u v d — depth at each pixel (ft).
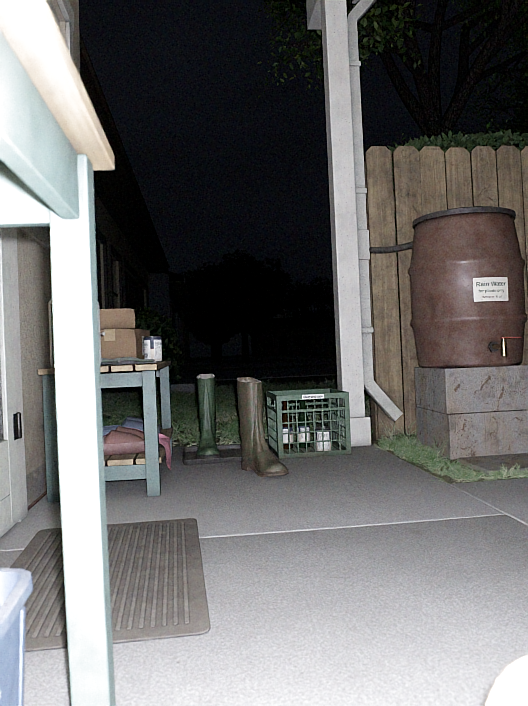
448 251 8.504
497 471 7.216
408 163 10.331
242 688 2.788
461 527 5.127
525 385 8.562
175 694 2.756
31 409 6.656
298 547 4.800
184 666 3.010
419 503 5.979
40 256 7.289
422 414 9.415
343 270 9.677
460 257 8.395
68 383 2.298
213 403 9.338
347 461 8.383
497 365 8.441
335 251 9.738
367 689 2.735
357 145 9.955
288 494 6.599
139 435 7.519
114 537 5.177
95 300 2.403
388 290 10.307
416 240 9.063
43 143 1.787
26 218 2.336
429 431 9.157
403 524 5.297
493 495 6.150
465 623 3.345
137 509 6.199
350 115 9.723
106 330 8.482
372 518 5.529
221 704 2.663
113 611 3.666
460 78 22.356
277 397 8.789
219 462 8.637
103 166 2.490
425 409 9.288
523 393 8.557
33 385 6.775
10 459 5.576
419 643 3.144
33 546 5.013
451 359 8.545
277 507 6.067
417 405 9.620
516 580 3.917
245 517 5.745
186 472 8.065
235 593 3.923
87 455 2.303
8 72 1.460
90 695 2.292
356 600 3.732
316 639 3.244
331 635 3.283
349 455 8.846
